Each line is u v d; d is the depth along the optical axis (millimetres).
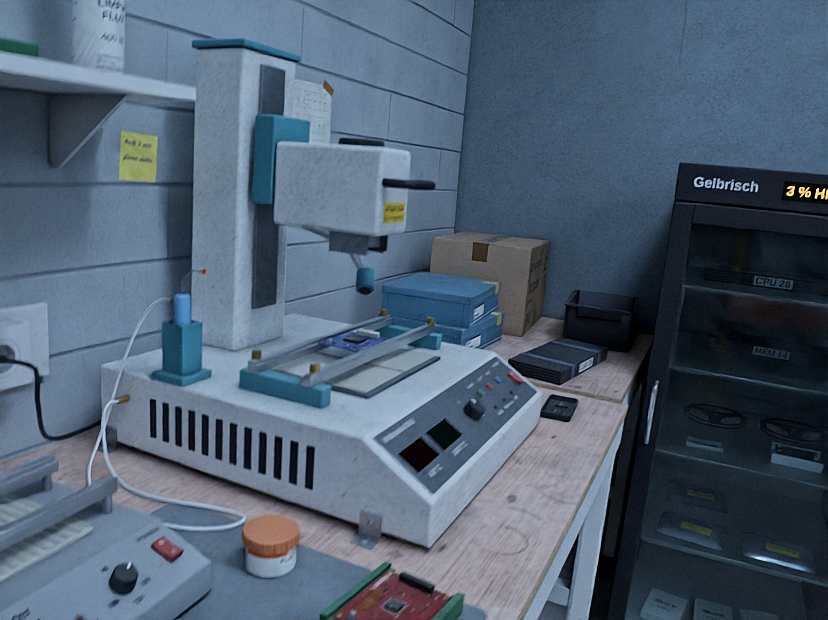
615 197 2107
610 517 2187
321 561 759
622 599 1668
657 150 2031
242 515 836
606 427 1263
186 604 643
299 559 759
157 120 1092
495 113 2233
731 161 1945
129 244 1081
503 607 704
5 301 899
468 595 720
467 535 844
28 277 928
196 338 945
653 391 1517
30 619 530
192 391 914
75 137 893
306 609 672
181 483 915
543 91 2153
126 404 976
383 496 801
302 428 839
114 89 791
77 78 729
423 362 1118
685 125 1985
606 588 2052
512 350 1780
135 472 934
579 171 2143
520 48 2164
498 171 2259
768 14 1843
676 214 1481
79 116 884
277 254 1157
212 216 1082
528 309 1975
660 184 2042
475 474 910
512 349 1790
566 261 2205
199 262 1109
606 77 2063
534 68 2155
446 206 2265
